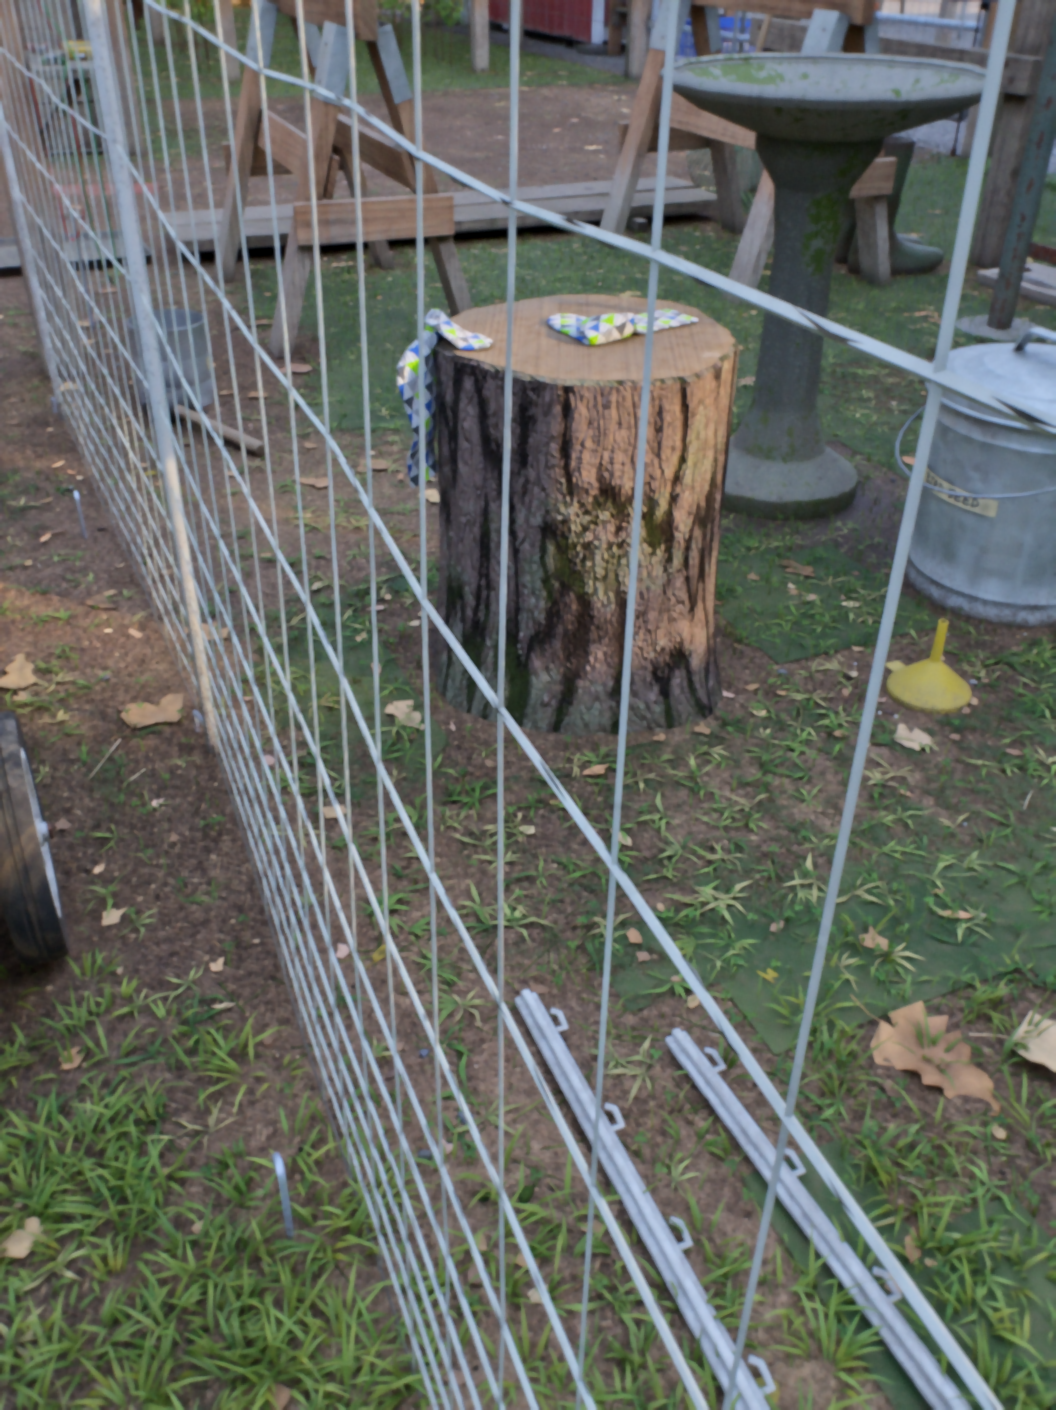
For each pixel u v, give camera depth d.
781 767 1.540
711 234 4.041
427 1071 1.132
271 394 2.690
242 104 3.305
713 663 1.670
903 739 1.587
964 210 0.157
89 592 1.910
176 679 1.699
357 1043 1.159
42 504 2.184
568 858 1.381
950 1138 1.079
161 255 3.718
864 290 3.449
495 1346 0.919
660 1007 1.201
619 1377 0.902
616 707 1.585
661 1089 1.118
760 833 1.430
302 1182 1.034
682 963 0.291
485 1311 0.942
